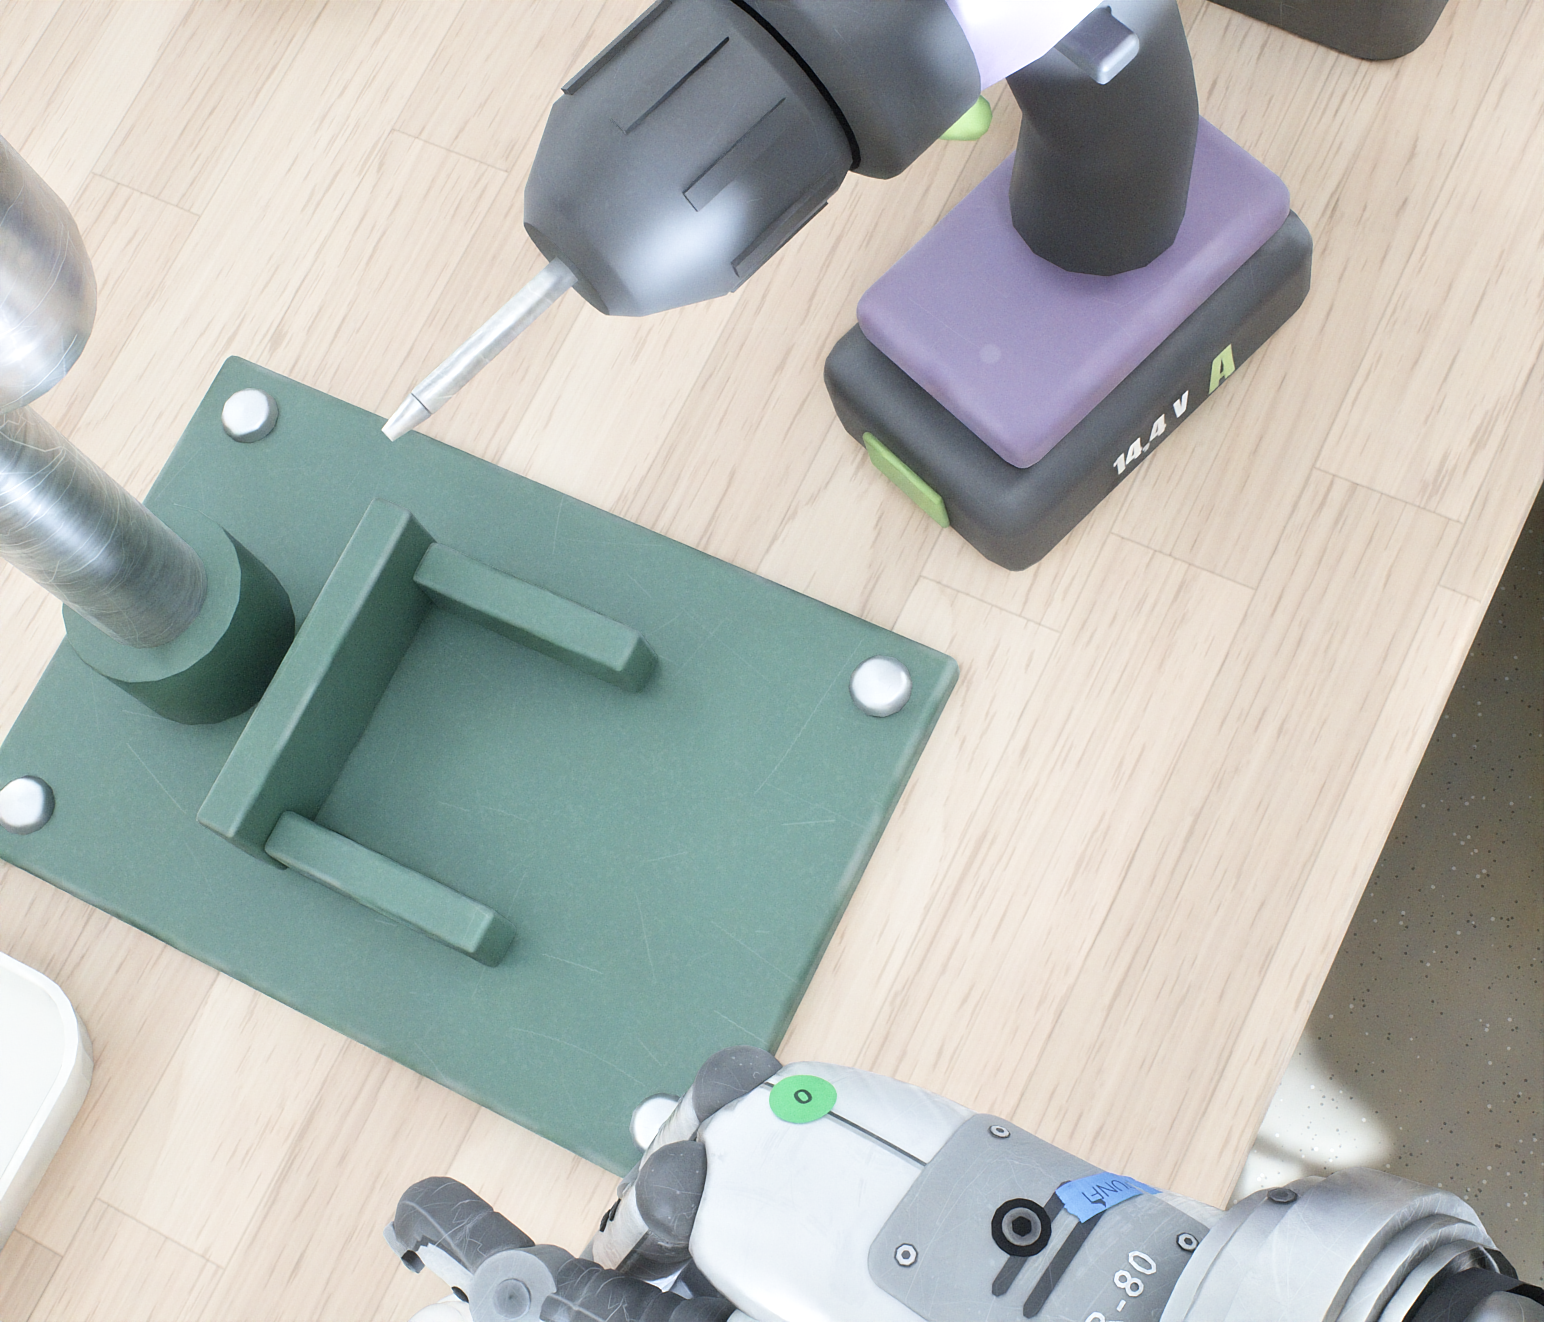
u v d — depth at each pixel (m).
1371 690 0.591
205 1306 0.592
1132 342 0.568
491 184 0.682
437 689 0.621
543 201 0.413
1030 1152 0.344
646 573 0.622
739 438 0.643
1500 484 0.602
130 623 0.581
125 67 0.717
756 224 0.414
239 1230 0.597
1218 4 0.657
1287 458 0.614
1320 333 0.623
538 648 0.613
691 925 0.590
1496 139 0.632
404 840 0.610
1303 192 0.637
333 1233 0.593
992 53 0.420
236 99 0.706
